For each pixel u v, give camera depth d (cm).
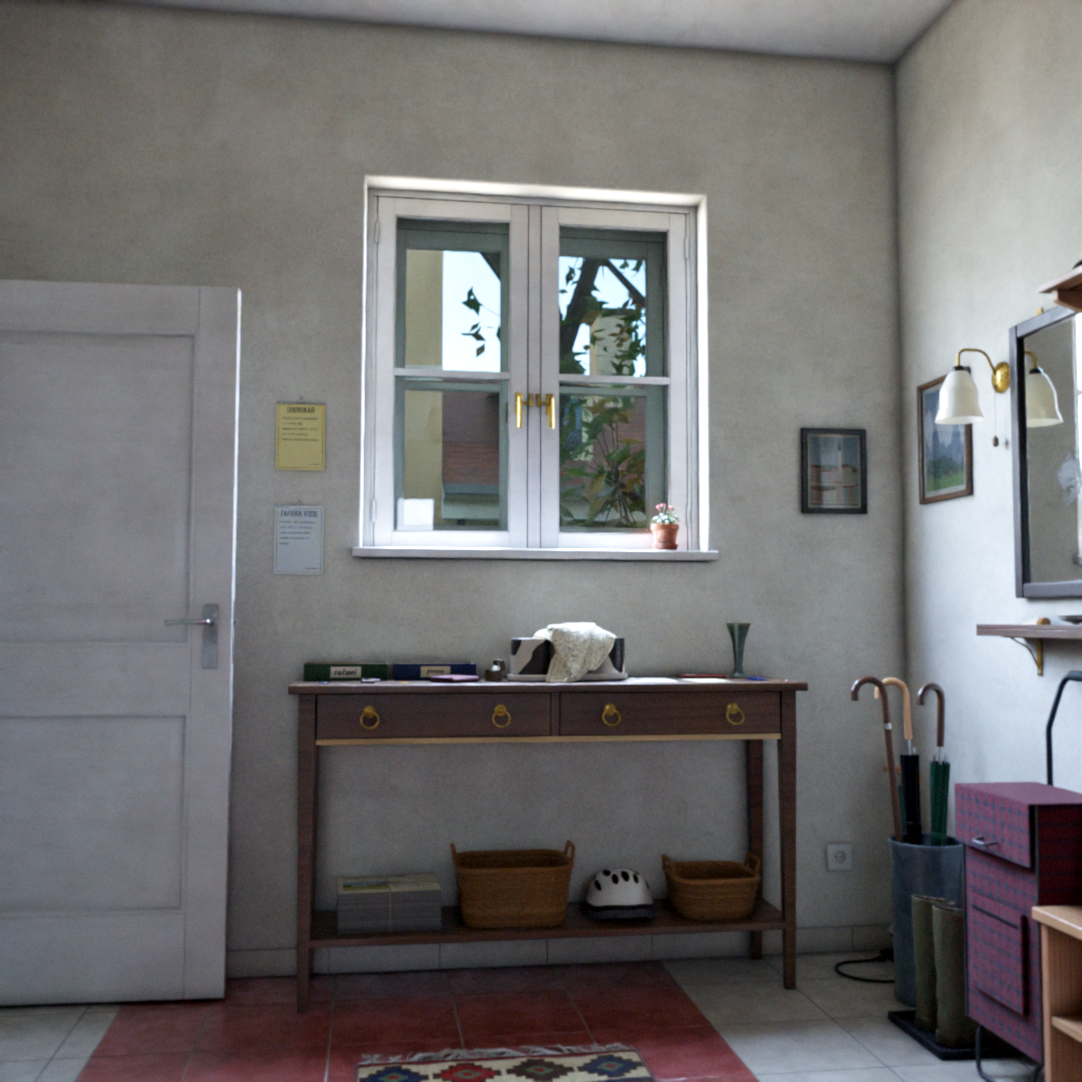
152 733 320.7
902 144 382.6
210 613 323.8
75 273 344.7
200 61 354.5
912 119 375.7
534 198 377.9
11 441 321.6
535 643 331.0
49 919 314.0
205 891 319.1
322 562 349.6
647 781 360.6
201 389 328.1
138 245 348.1
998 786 272.6
